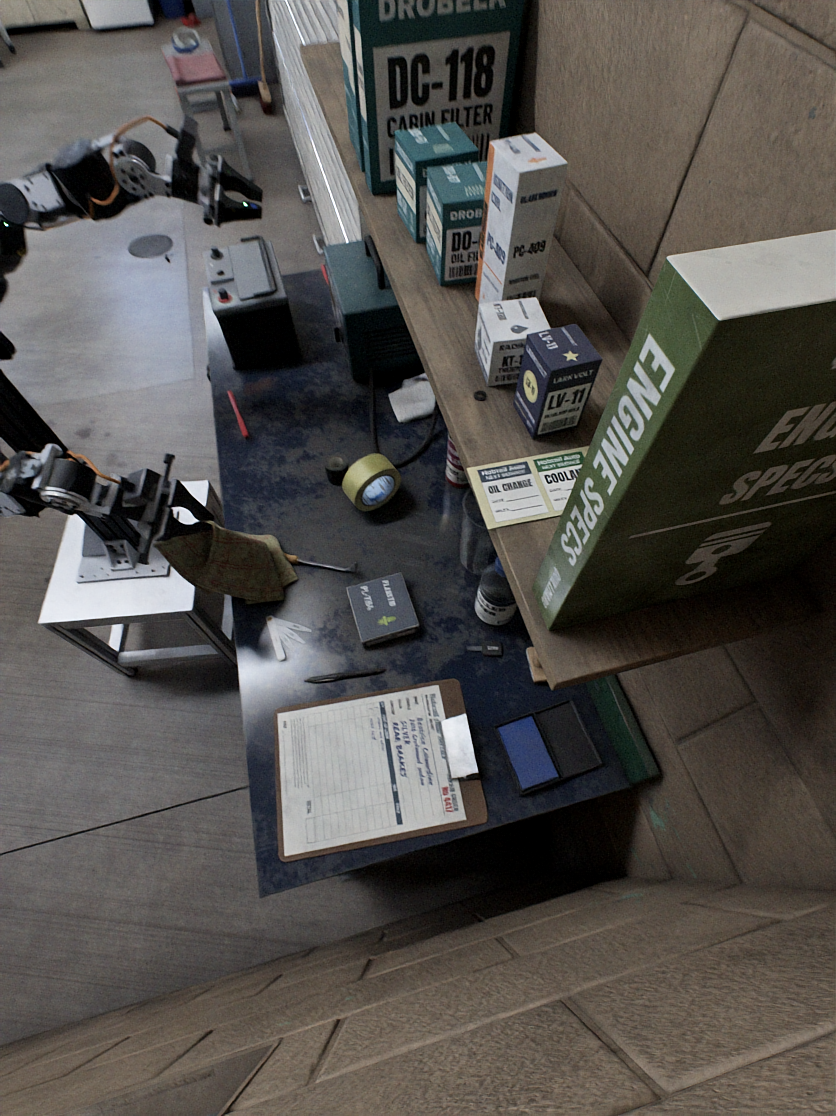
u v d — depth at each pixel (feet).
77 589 4.736
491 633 3.135
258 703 2.938
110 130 12.750
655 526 1.002
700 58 1.402
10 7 15.428
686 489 0.907
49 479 2.266
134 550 4.836
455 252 2.033
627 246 1.869
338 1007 2.012
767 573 1.412
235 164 11.848
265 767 2.769
